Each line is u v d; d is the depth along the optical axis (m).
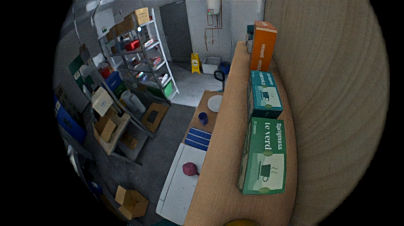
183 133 1.634
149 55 3.656
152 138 1.486
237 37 2.027
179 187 0.291
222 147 0.195
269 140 0.134
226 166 0.162
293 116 0.236
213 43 2.804
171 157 1.276
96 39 1.864
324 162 0.071
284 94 0.301
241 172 0.129
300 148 0.158
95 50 1.978
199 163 0.403
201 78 2.804
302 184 0.088
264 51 0.268
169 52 3.346
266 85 0.229
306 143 0.144
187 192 0.277
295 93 0.248
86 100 1.639
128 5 2.090
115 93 1.649
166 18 2.473
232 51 2.277
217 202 0.102
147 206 0.441
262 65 0.299
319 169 0.073
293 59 0.276
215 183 0.135
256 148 0.127
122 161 0.940
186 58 3.371
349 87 0.064
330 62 0.111
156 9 2.271
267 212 0.068
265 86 0.227
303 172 0.108
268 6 0.579
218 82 2.659
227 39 2.634
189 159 0.415
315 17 0.135
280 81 0.351
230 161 0.170
